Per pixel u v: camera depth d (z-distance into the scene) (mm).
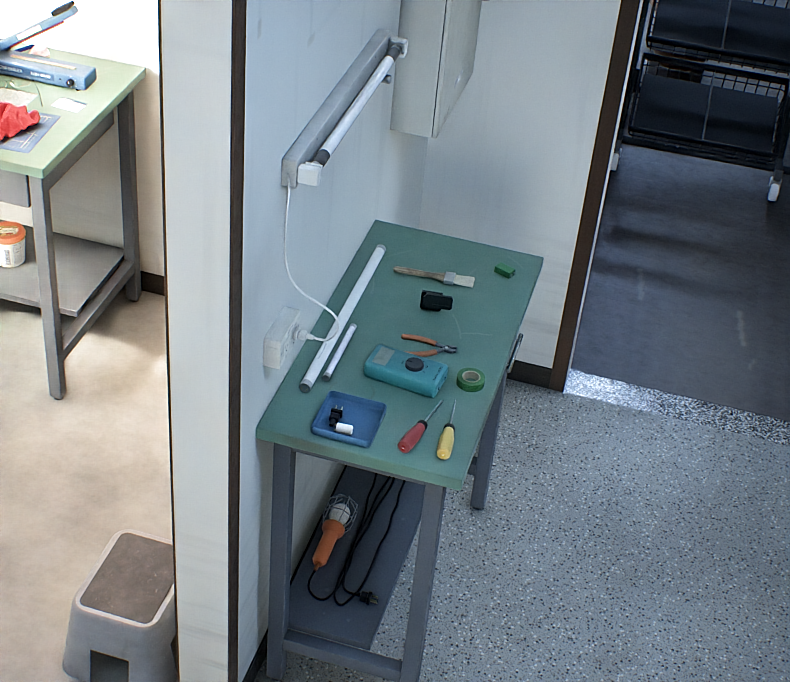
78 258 4411
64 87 3950
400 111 3386
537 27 3664
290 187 2668
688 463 4108
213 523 2805
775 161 5402
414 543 3763
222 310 2466
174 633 3287
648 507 3942
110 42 4090
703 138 5232
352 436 2819
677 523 3897
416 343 3090
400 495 3639
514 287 3295
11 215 4602
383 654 3444
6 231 4308
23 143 3673
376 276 3290
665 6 5361
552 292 4140
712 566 3769
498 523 3848
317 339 2797
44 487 3832
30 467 3893
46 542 3666
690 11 5344
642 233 5133
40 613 3468
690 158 5629
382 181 3485
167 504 3815
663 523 3893
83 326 4164
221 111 2222
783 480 4075
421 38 3255
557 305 4162
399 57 3301
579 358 4487
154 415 4112
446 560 3720
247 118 2311
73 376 4230
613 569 3735
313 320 3108
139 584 3282
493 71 3777
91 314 4210
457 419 2888
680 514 3927
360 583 3378
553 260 4074
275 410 2870
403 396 2937
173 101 2238
